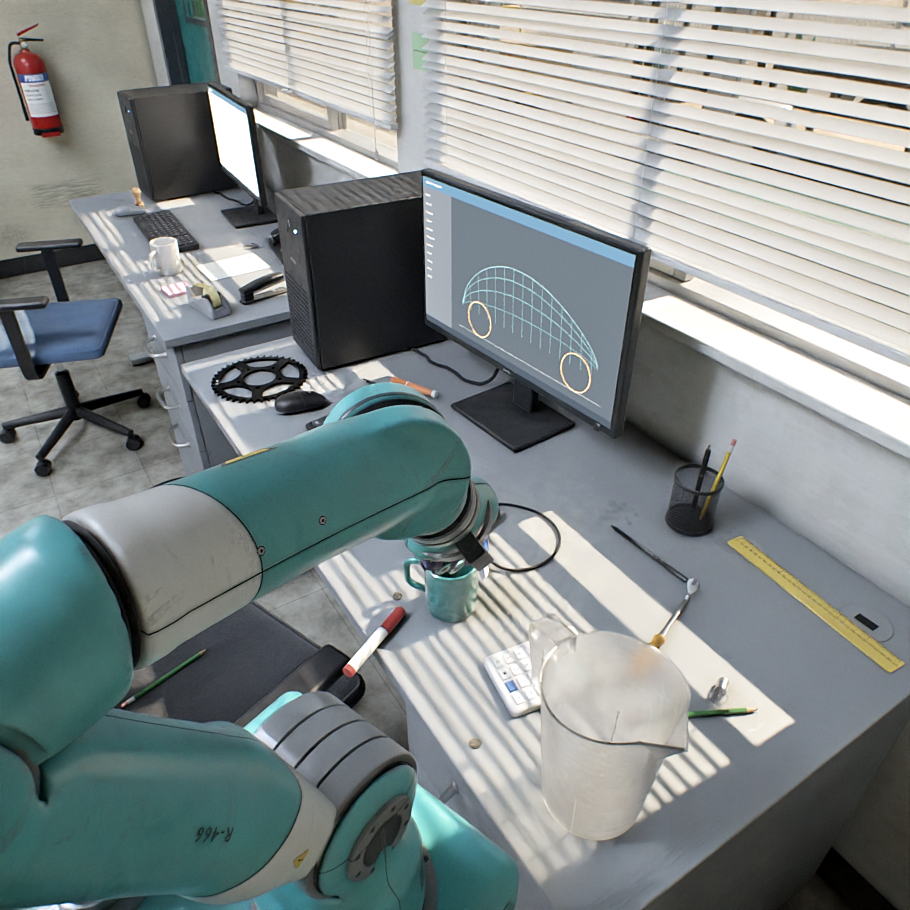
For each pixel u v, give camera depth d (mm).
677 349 1382
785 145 1038
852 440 1129
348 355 1735
